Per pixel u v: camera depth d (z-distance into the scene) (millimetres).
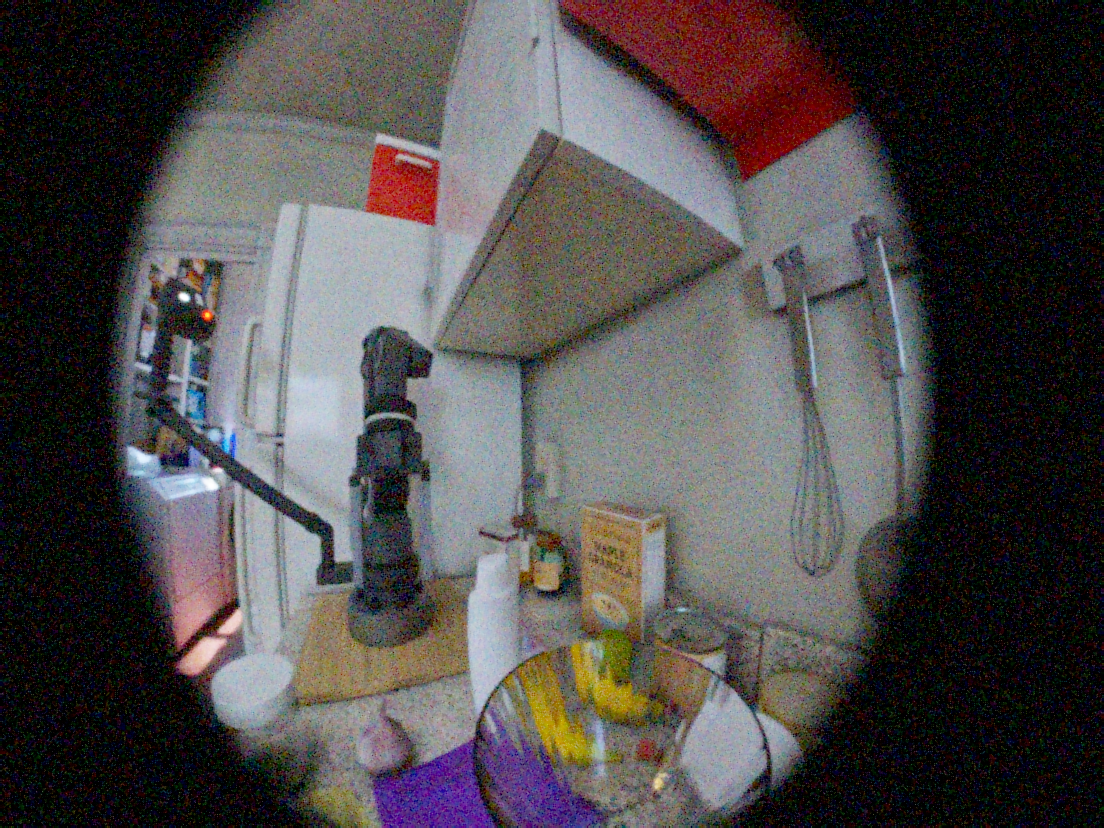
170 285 311
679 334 448
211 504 1748
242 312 2613
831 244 239
